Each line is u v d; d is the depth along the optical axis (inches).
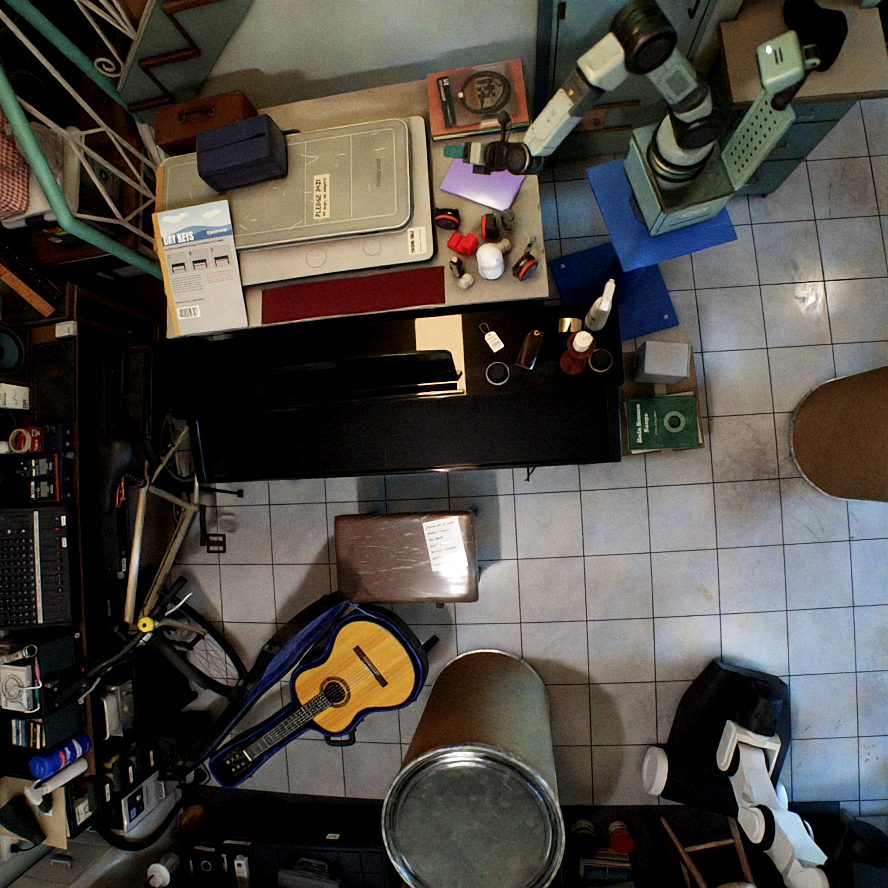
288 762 100.61
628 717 91.49
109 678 89.10
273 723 78.59
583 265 96.31
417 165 61.91
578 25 65.43
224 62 68.41
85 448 80.56
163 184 65.17
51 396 79.43
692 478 92.06
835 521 87.81
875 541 86.55
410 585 79.00
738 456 91.00
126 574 90.18
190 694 102.52
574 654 93.58
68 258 81.52
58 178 68.43
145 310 102.50
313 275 63.25
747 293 92.07
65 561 75.02
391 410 68.09
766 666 88.32
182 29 60.99
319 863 82.23
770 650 88.37
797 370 90.09
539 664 94.42
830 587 87.36
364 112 65.12
